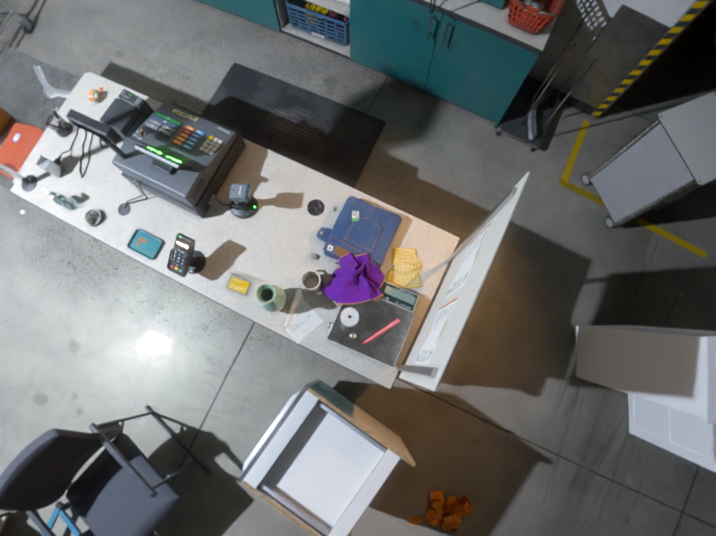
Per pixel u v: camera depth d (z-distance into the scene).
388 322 1.804
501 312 2.831
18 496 1.816
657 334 1.945
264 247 1.969
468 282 1.220
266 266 1.953
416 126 3.075
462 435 2.683
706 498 2.608
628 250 2.922
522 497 2.613
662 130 2.180
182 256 1.793
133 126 1.979
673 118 2.154
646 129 2.274
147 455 2.634
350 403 2.453
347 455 1.924
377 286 1.873
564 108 3.123
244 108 3.079
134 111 1.940
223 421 2.682
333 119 3.068
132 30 3.222
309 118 3.067
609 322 2.824
